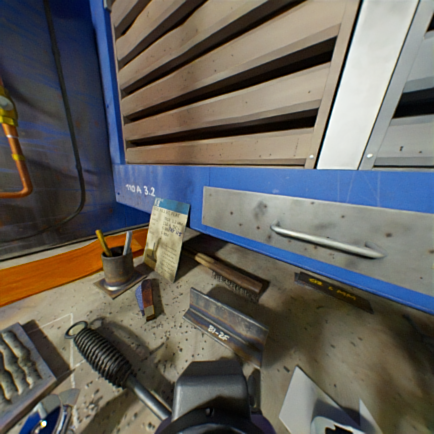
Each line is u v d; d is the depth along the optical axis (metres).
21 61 0.337
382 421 0.162
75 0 0.383
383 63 0.138
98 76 0.453
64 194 0.449
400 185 0.145
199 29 0.250
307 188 0.192
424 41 0.130
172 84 0.310
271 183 0.217
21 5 0.322
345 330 0.264
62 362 0.188
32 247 0.418
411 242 0.146
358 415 0.165
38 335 0.215
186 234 0.644
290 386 0.180
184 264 0.421
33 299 0.272
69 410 0.125
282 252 0.228
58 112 0.401
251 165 0.255
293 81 0.191
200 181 0.297
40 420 0.104
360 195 0.163
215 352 0.213
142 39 0.340
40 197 0.409
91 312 0.257
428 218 0.137
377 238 0.160
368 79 0.146
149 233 0.406
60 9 0.366
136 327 0.238
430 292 0.146
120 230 0.599
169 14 0.283
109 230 0.582
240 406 0.052
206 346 0.220
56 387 0.166
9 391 0.153
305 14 0.171
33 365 0.175
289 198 0.204
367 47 0.142
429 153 0.141
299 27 0.176
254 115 0.231
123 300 0.286
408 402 0.178
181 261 0.435
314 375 0.196
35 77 0.358
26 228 0.400
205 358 0.205
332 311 0.302
